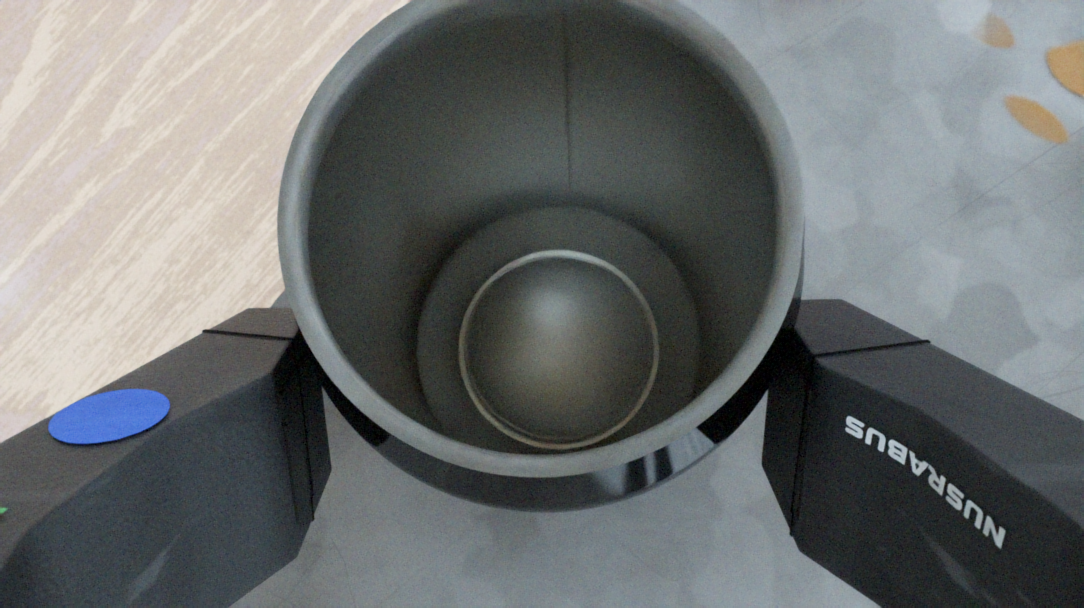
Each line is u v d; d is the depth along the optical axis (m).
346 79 0.099
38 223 0.222
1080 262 0.209
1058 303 0.207
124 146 0.225
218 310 0.216
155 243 0.220
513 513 0.205
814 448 0.102
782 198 0.095
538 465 0.090
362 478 0.208
